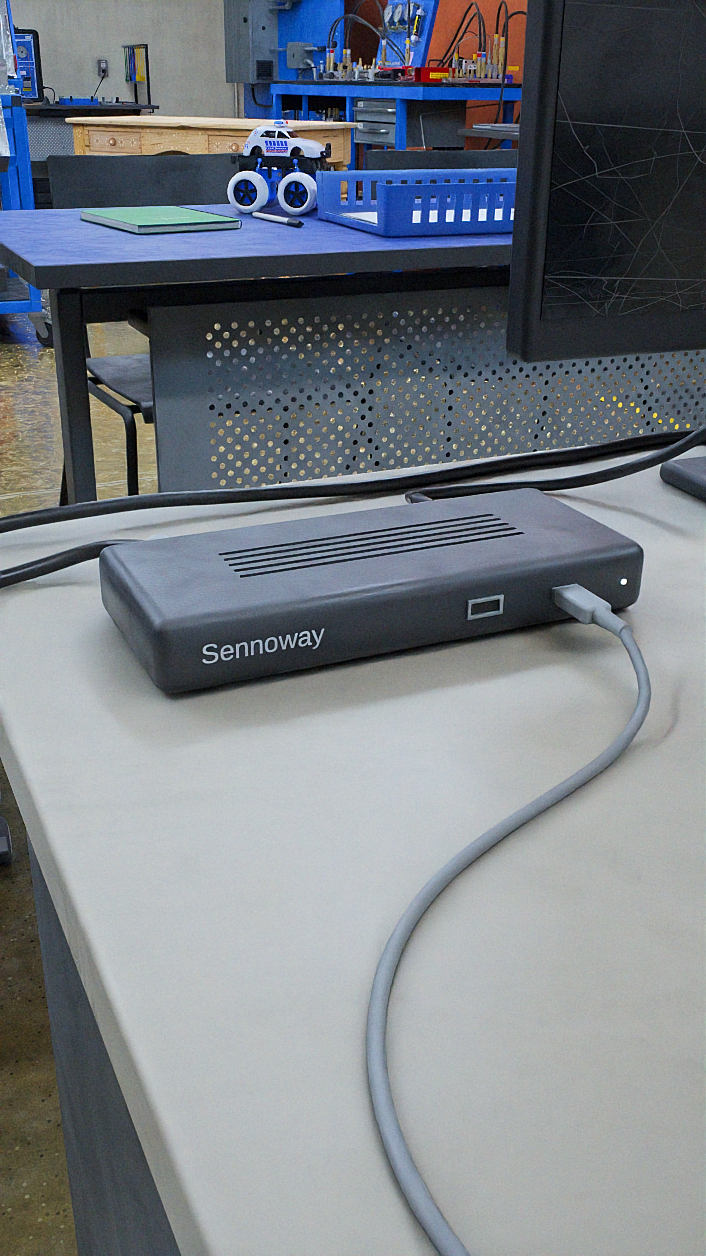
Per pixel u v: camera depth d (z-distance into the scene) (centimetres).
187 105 950.7
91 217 166.0
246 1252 21.6
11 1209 108.2
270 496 59.2
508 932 29.9
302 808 34.9
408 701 41.0
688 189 45.3
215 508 59.1
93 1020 49.3
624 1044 26.5
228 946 29.3
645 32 42.2
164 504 57.1
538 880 31.9
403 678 42.5
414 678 42.6
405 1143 23.5
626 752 38.0
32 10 879.8
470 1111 24.7
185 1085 25.2
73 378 160.7
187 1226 23.2
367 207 176.6
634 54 42.4
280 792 35.6
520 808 34.4
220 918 30.2
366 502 60.3
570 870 32.3
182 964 28.7
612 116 43.0
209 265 135.3
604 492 62.2
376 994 27.2
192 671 40.3
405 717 39.9
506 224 159.4
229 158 232.4
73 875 31.8
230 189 178.0
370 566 44.2
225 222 159.9
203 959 28.8
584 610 43.7
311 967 28.6
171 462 156.8
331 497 60.9
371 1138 24.0
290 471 164.6
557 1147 23.9
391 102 549.1
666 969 28.7
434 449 172.9
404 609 43.0
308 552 45.5
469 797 35.5
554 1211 22.5
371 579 43.0
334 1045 26.3
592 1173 23.3
